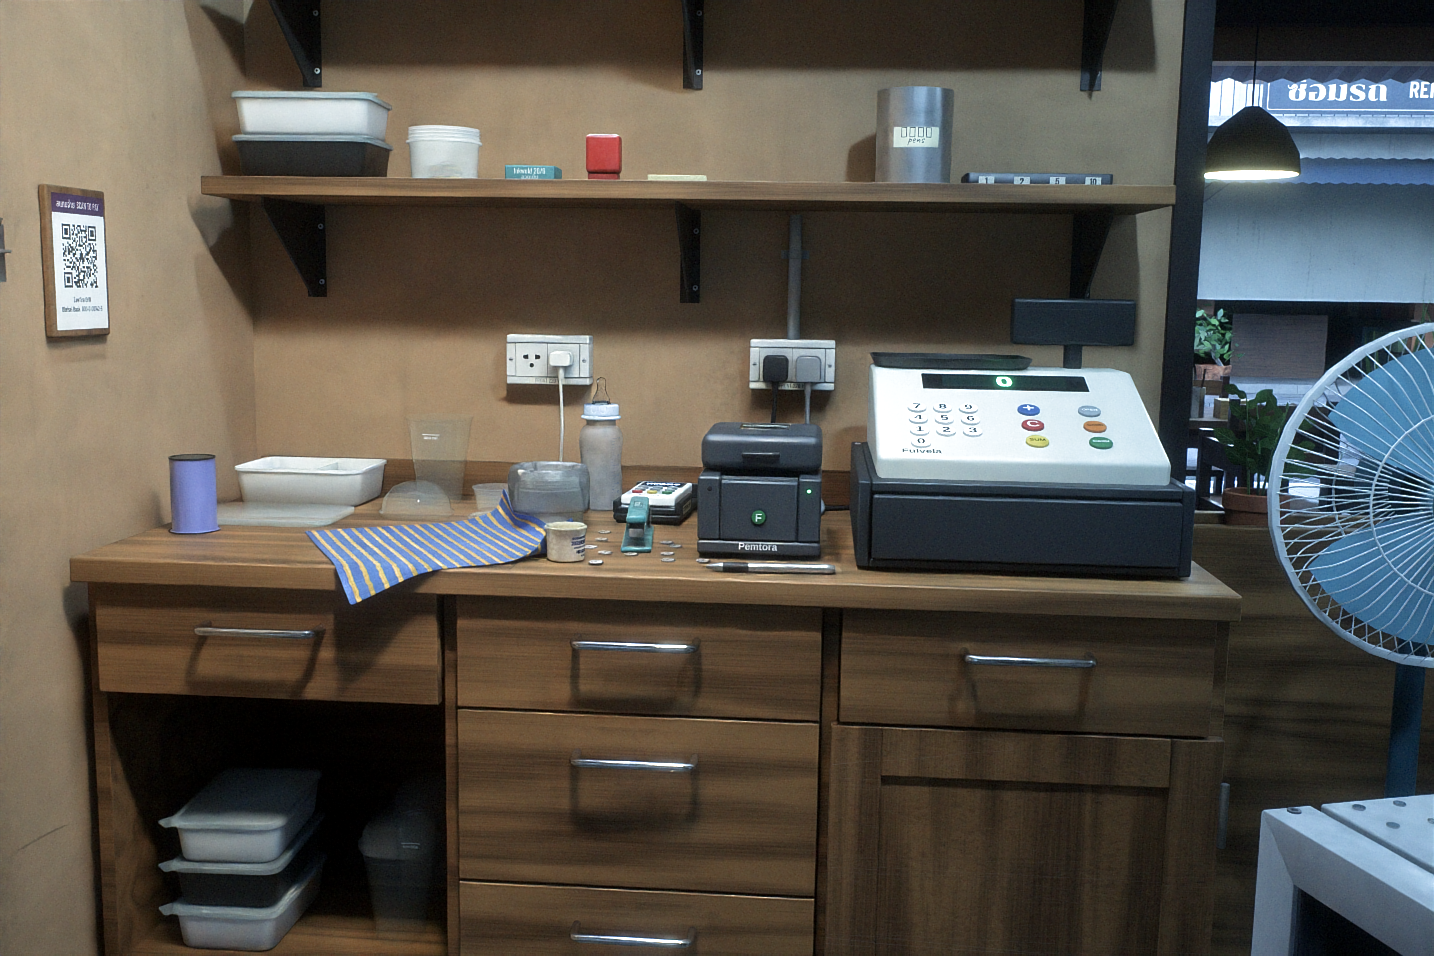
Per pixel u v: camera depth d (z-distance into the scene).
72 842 1.542
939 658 1.433
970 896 1.471
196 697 1.760
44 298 1.456
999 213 1.886
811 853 1.474
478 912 1.514
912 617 1.430
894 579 1.438
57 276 1.463
